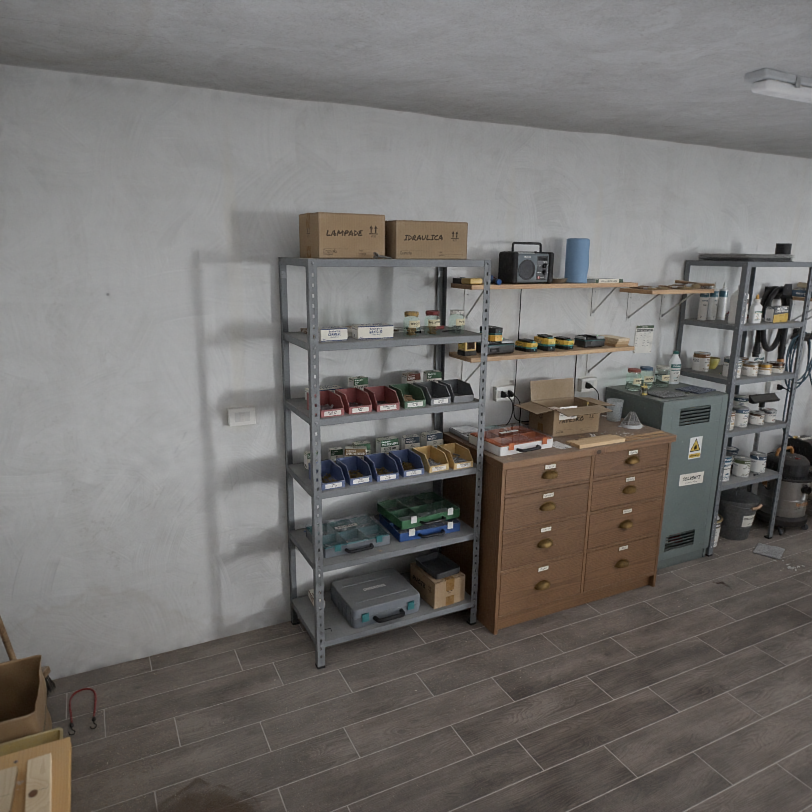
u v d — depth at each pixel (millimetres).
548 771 2320
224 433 2879
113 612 2830
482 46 1992
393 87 2494
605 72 2275
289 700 2668
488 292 2837
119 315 2581
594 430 3422
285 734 2480
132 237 2540
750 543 4176
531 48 2011
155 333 2657
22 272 2399
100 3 1667
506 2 1634
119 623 2853
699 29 1827
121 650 2883
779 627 3237
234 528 2999
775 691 2761
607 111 2884
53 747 1301
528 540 3105
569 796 2214
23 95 2285
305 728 2513
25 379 2482
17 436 2512
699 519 3845
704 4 1654
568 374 3715
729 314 3756
